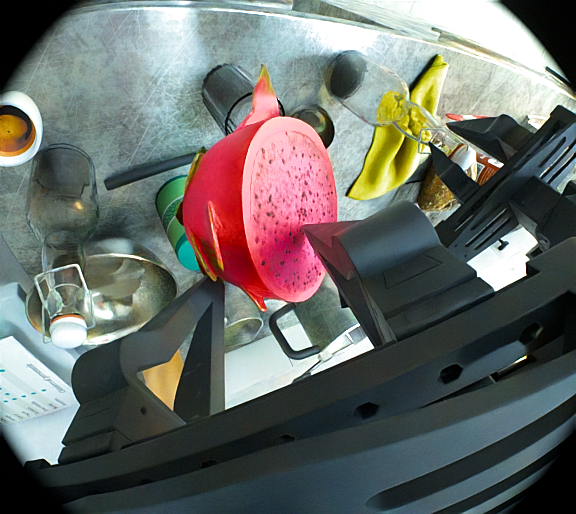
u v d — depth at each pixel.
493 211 0.218
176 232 0.357
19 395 0.433
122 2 0.246
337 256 0.079
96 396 0.072
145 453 0.052
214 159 0.112
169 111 0.328
